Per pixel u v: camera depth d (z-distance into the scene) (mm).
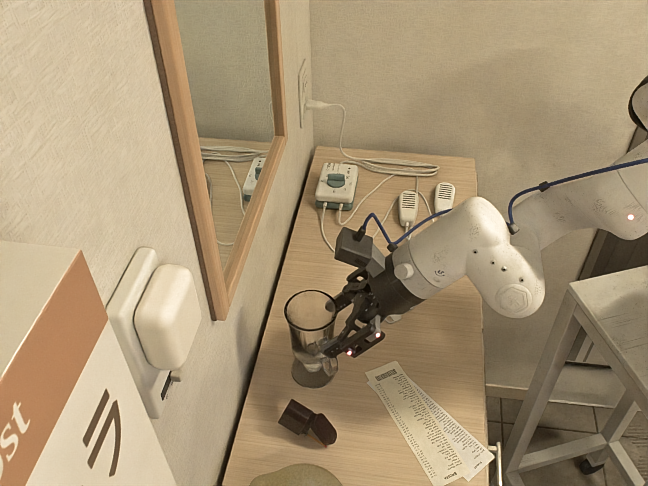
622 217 648
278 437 888
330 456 865
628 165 618
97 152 440
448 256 726
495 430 1930
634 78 1215
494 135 1356
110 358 204
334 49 1274
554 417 1958
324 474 804
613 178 654
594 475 1814
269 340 1015
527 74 1246
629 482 1598
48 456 170
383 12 1204
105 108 445
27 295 165
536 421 1441
